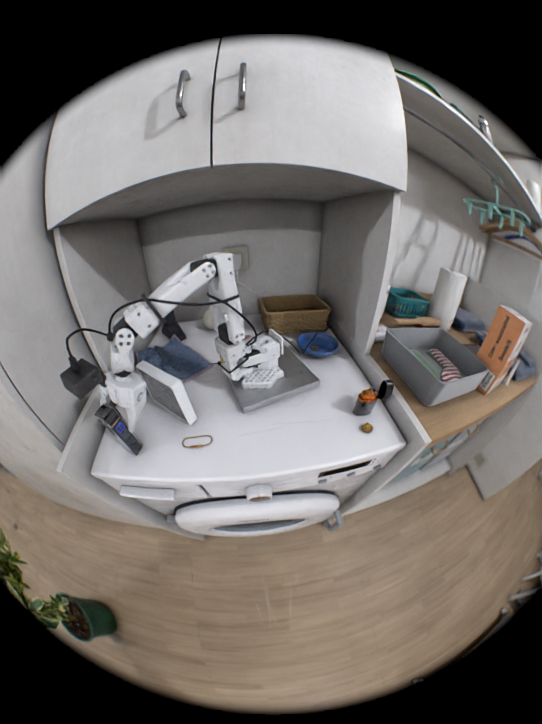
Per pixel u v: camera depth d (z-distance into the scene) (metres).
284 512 0.358
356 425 0.345
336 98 0.089
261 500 0.311
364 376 0.451
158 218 0.461
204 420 0.357
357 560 0.667
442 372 0.393
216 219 0.508
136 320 0.198
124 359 0.206
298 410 0.377
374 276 0.363
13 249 0.084
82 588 0.305
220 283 0.257
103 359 0.361
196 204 0.455
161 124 0.099
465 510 0.709
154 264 0.560
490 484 0.684
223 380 0.442
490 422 0.657
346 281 0.486
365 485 0.466
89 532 0.628
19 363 0.147
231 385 0.422
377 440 0.318
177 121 0.103
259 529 0.597
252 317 0.695
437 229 0.551
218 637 0.339
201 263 0.228
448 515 0.728
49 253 0.176
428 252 0.628
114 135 0.080
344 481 0.407
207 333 0.612
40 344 0.197
